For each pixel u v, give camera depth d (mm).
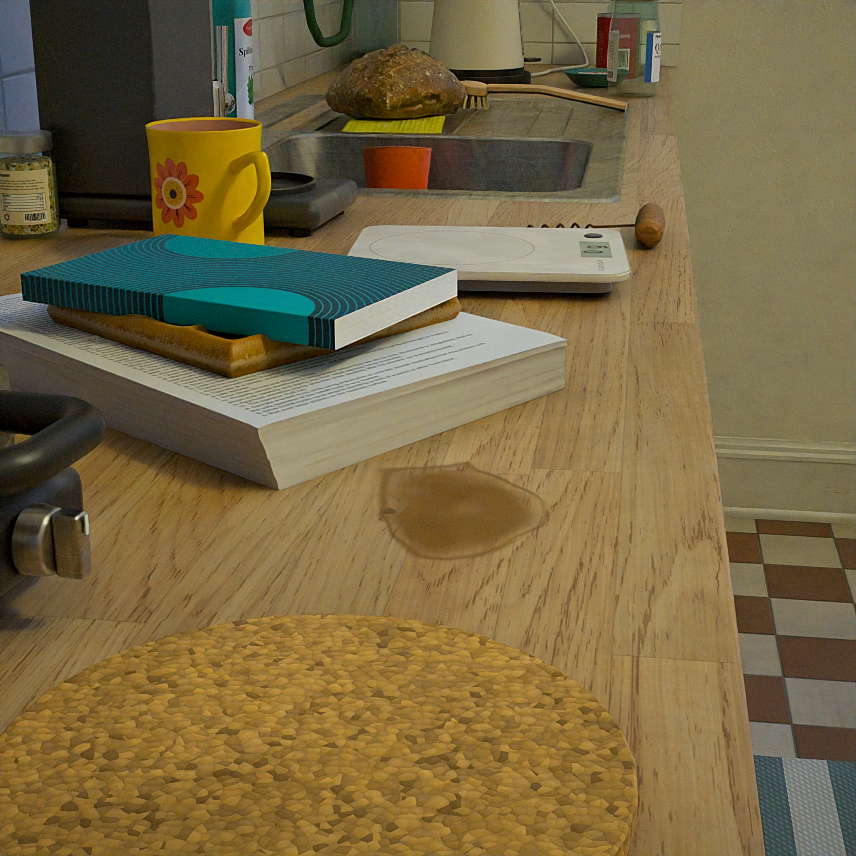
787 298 2840
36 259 1100
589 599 539
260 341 709
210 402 665
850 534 2898
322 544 587
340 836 381
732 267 2836
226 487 648
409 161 1582
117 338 759
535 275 969
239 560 572
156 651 479
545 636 511
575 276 967
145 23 1143
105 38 1154
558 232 1100
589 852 374
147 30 1145
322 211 1178
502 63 2279
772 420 2924
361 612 529
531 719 438
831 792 2015
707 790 419
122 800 396
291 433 647
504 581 554
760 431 2935
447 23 2272
